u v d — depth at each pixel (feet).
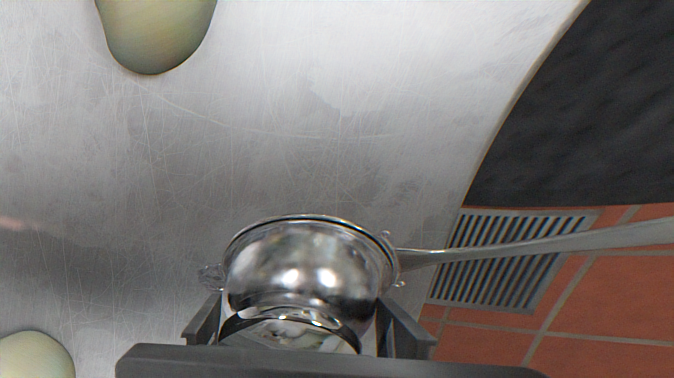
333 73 0.890
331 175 0.928
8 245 1.030
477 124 0.886
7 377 0.986
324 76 0.893
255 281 0.725
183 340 1.031
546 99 3.405
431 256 0.687
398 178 0.915
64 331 1.058
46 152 0.980
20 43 0.942
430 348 3.832
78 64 0.938
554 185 3.496
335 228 0.709
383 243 0.703
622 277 3.622
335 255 0.688
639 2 3.315
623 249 3.587
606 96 3.394
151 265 1.004
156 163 0.960
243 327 0.713
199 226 0.976
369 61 0.881
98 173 0.977
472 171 0.903
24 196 1.004
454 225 3.613
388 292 0.961
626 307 3.660
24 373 0.984
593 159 3.458
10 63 0.952
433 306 3.762
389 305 0.653
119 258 1.009
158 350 0.523
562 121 3.424
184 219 0.977
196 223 0.976
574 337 3.721
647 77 3.374
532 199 3.535
